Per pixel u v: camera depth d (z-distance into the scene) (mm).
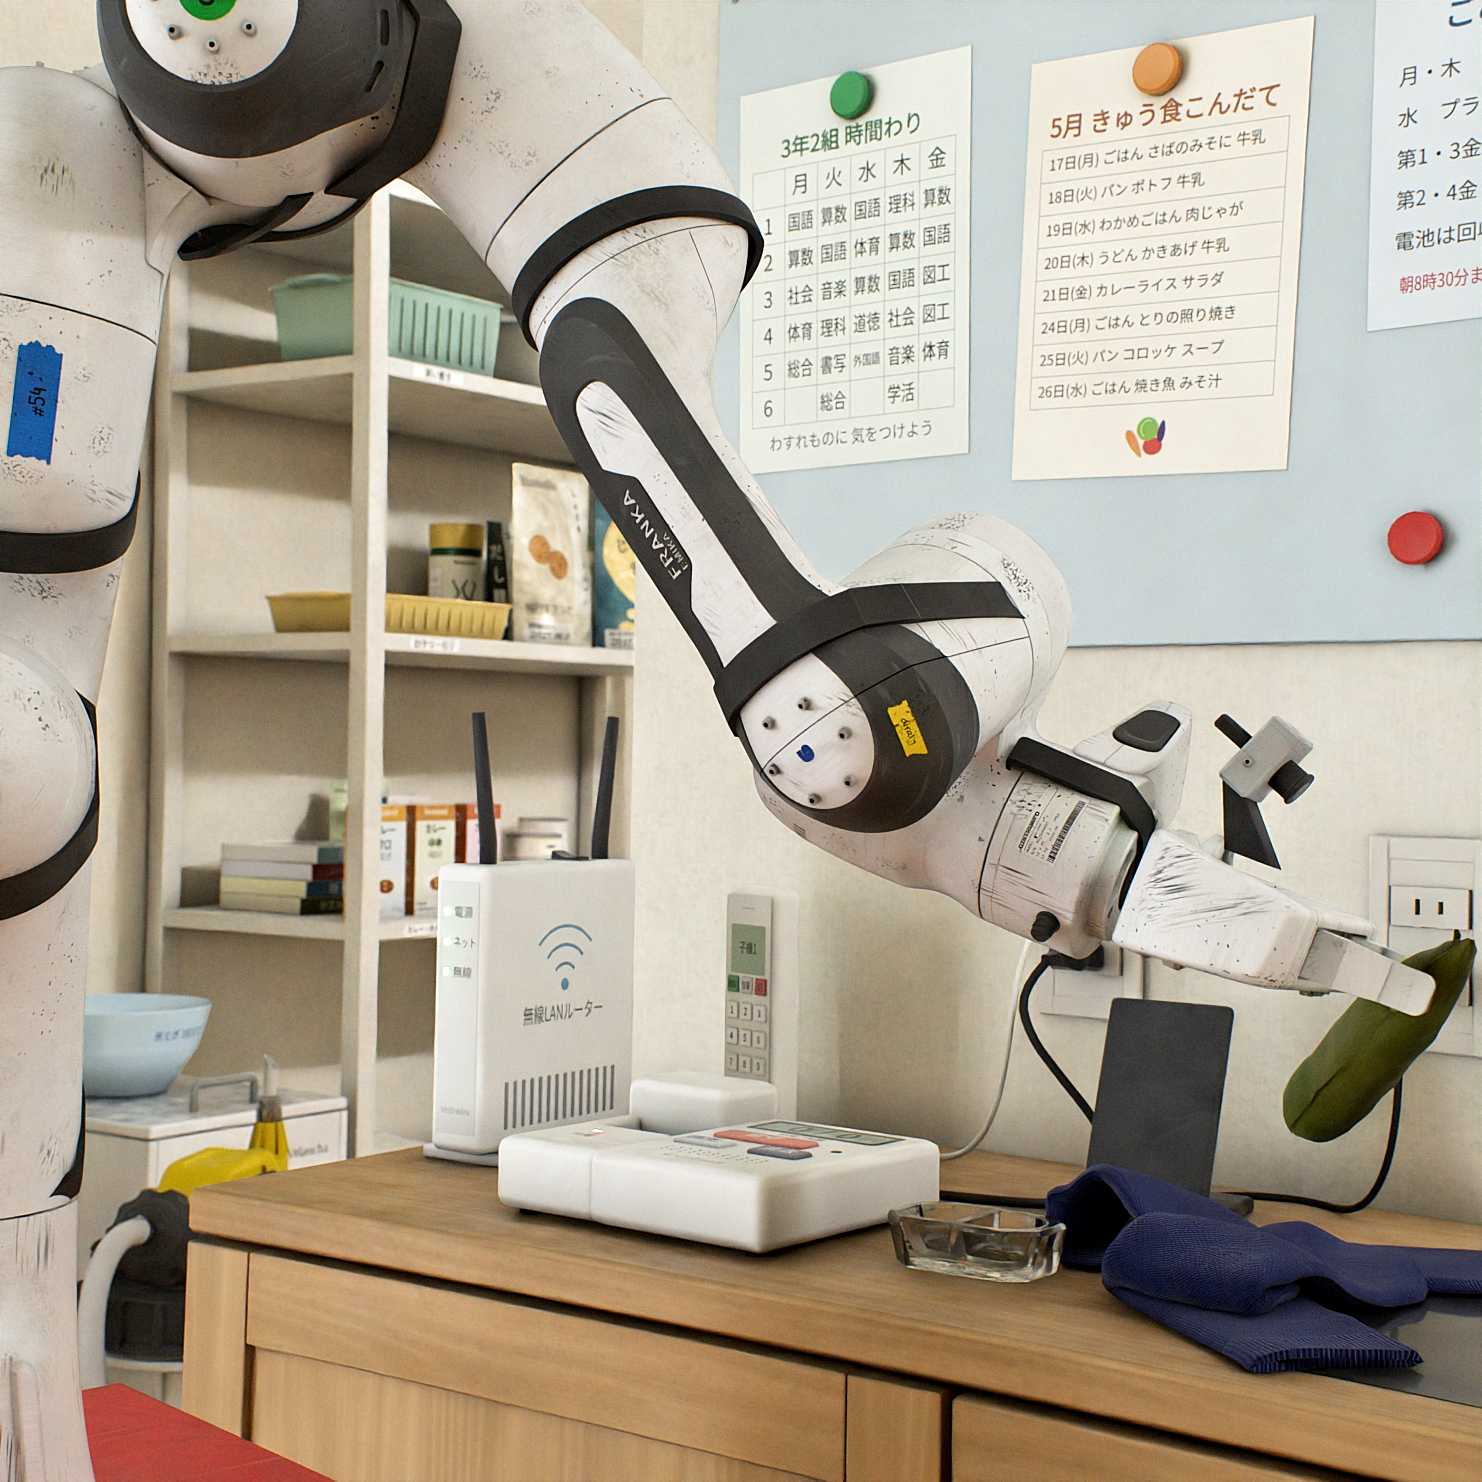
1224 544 1524
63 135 1026
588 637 3599
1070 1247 1275
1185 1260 1150
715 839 1775
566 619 3535
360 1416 1373
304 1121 3033
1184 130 1546
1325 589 1484
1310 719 1495
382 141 1043
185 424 3393
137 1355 2447
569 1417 1271
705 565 989
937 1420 1134
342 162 1058
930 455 1657
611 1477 1261
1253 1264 1133
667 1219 1300
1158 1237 1166
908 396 1668
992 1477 1116
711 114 1786
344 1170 1516
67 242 1021
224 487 3498
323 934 3177
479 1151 1519
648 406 988
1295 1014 1499
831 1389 1170
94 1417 1231
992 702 1006
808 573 982
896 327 1675
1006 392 1622
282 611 3311
